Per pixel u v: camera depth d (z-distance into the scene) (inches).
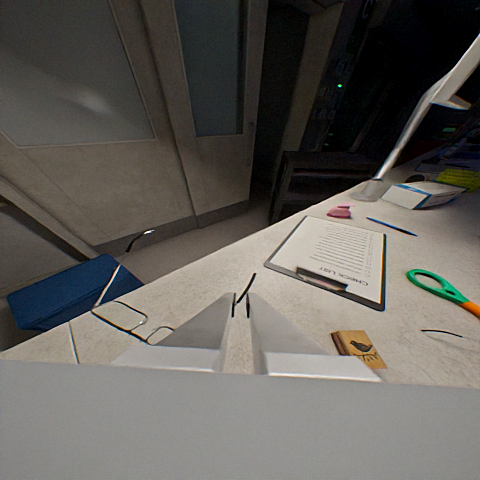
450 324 10.18
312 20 56.79
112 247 61.87
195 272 13.46
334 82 76.86
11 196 35.14
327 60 60.46
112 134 41.60
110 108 38.44
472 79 11.58
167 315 10.53
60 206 44.41
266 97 105.56
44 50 29.02
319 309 10.92
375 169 45.78
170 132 48.61
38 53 28.87
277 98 101.58
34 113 32.65
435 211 22.62
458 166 43.93
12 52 27.47
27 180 37.65
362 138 138.84
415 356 8.80
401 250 15.87
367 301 11.30
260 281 12.76
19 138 33.52
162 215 66.03
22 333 43.06
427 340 9.44
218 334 2.62
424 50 95.86
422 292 12.04
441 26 93.42
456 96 12.14
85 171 42.77
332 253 15.23
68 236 46.88
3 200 38.40
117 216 55.43
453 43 114.26
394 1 61.21
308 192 63.56
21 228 43.62
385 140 173.14
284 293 11.90
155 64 37.43
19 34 26.86
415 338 9.52
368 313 10.72
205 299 11.47
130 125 42.55
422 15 83.07
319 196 60.39
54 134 35.93
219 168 65.69
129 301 11.31
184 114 46.30
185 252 69.24
